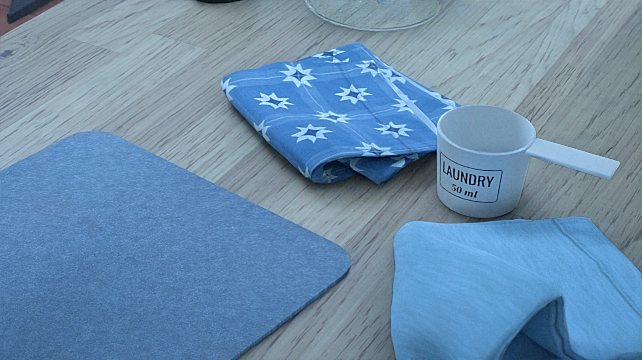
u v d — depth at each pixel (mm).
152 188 631
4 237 591
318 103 697
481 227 600
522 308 491
